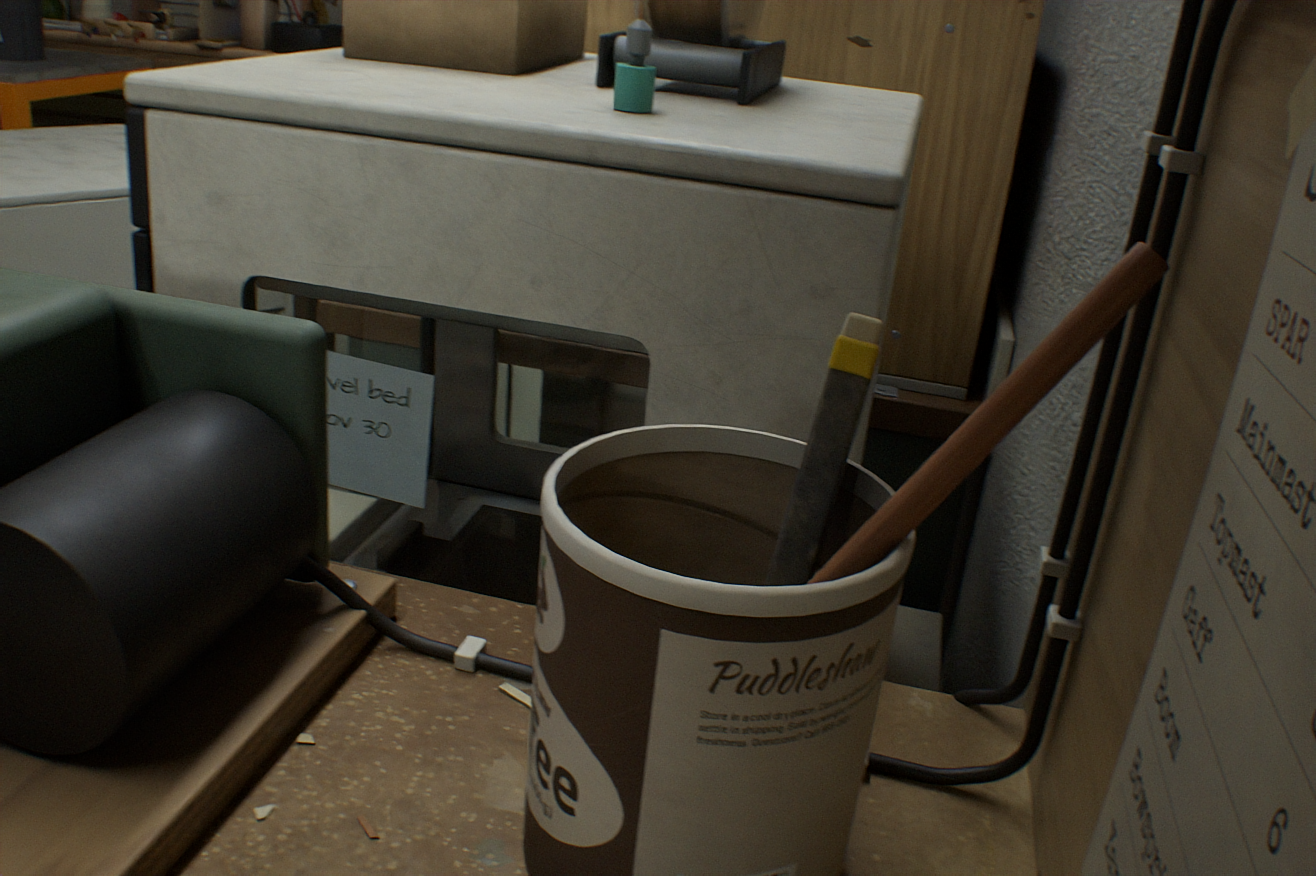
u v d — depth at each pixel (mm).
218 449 379
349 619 430
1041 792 378
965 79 920
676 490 365
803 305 507
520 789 379
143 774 340
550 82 660
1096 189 673
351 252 551
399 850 347
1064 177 831
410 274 548
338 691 417
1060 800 347
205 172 555
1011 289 1085
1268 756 188
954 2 902
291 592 443
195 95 542
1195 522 259
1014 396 281
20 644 324
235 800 359
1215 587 235
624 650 282
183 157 555
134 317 414
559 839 318
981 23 902
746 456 361
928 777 398
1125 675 299
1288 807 176
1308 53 235
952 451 287
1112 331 371
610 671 287
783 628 273
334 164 538
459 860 346
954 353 999
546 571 305
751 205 498
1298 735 178
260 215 556
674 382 535
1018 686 427
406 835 354
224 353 410
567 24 770
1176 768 236
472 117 515
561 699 304
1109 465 347
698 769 287
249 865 335
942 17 908
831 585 274
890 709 440
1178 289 317
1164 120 345
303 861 339
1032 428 772
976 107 925
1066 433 632
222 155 550
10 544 311
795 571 321
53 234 1102
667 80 732
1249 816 191
